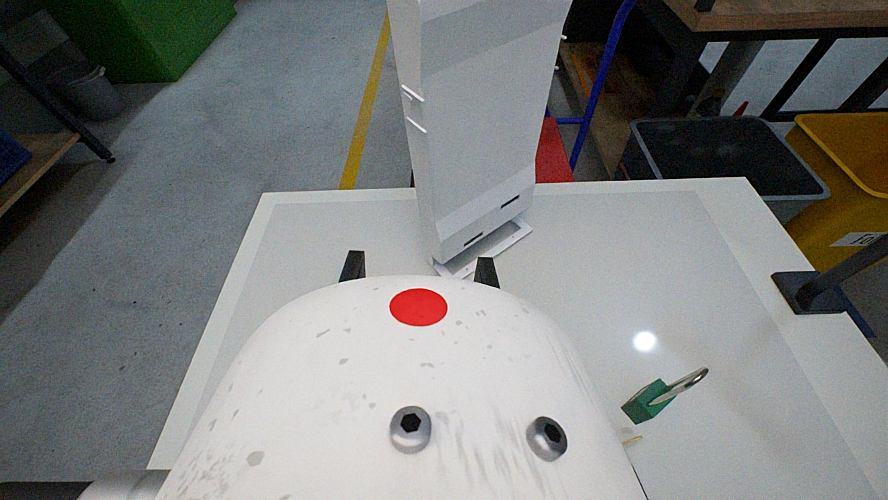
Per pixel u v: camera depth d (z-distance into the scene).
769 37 0.911
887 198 0.810
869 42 2.453
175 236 1.598
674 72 0.995
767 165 0.981
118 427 1.123
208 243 1.567
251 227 0.562
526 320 0.062
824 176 0.927
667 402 0.346
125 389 1.195
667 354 0.417
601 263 0.497
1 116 1.862
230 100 2.278
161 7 2.328
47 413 1.156
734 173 1.095
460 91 0.285
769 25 0.848
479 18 0.244
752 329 0.432
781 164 0.939
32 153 1.671
